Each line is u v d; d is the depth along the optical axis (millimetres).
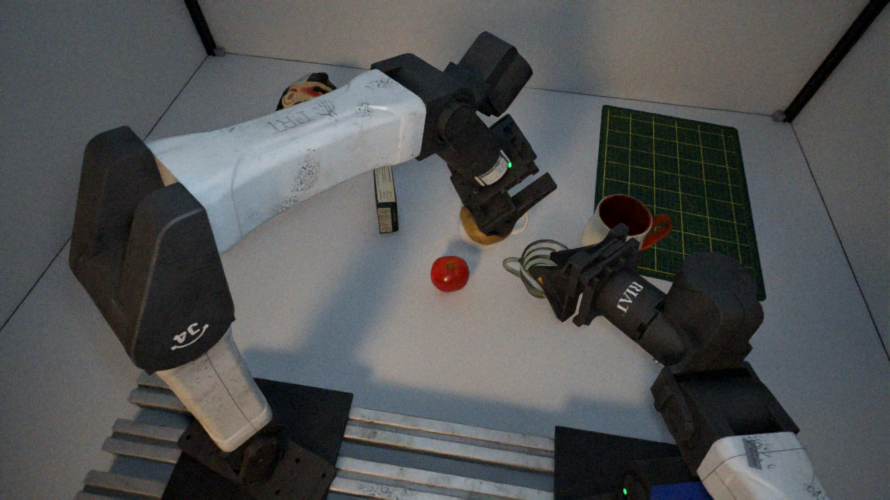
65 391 681
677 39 971
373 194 913
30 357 708
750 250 857
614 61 1031
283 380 699
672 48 988
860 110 873
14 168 719
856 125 877
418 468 600
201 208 245
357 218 878
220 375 384
